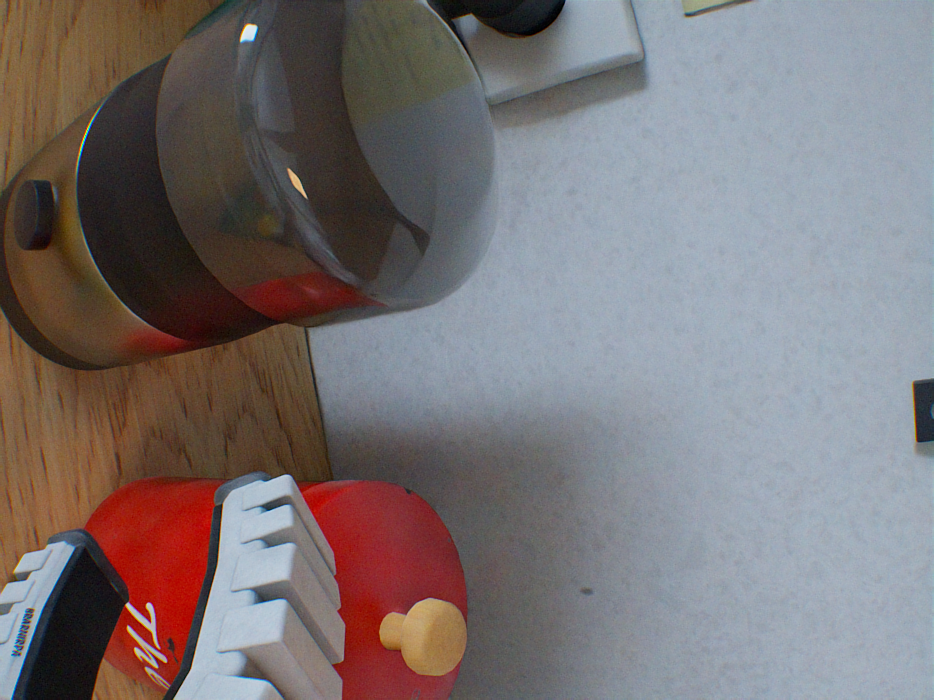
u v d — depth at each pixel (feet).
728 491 0.877
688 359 0.886
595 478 0.980
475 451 1.082
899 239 0.719
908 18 0.661
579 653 1.032
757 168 0.801
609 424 0.958
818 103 0.746
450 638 0.643
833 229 0.762
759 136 0.793
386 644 0.665
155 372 0.970
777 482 0.840
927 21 0.649
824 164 0.755
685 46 0.822
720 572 0.895
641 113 0.870
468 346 1.062
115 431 0.903
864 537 0.782
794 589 0.840
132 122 0.541
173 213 0.523
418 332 1.108
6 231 0.695
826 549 0.812
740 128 0.804
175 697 0.308
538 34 0.889
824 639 0.821
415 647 0.620
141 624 0.690
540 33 0.887
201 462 1.018
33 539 0.773
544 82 0.901
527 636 1.080
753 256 0.821
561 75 0.885
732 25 0.784
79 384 0.864
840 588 0.805
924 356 0.720
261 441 1.119
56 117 0.852
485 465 1.076
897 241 0.721
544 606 1.054
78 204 0.587
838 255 0.763
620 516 0.966
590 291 0.946
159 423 0.965
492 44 0.927
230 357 1.087
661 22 0.833
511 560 1.075
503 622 1.101
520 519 1.056
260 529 0.413
